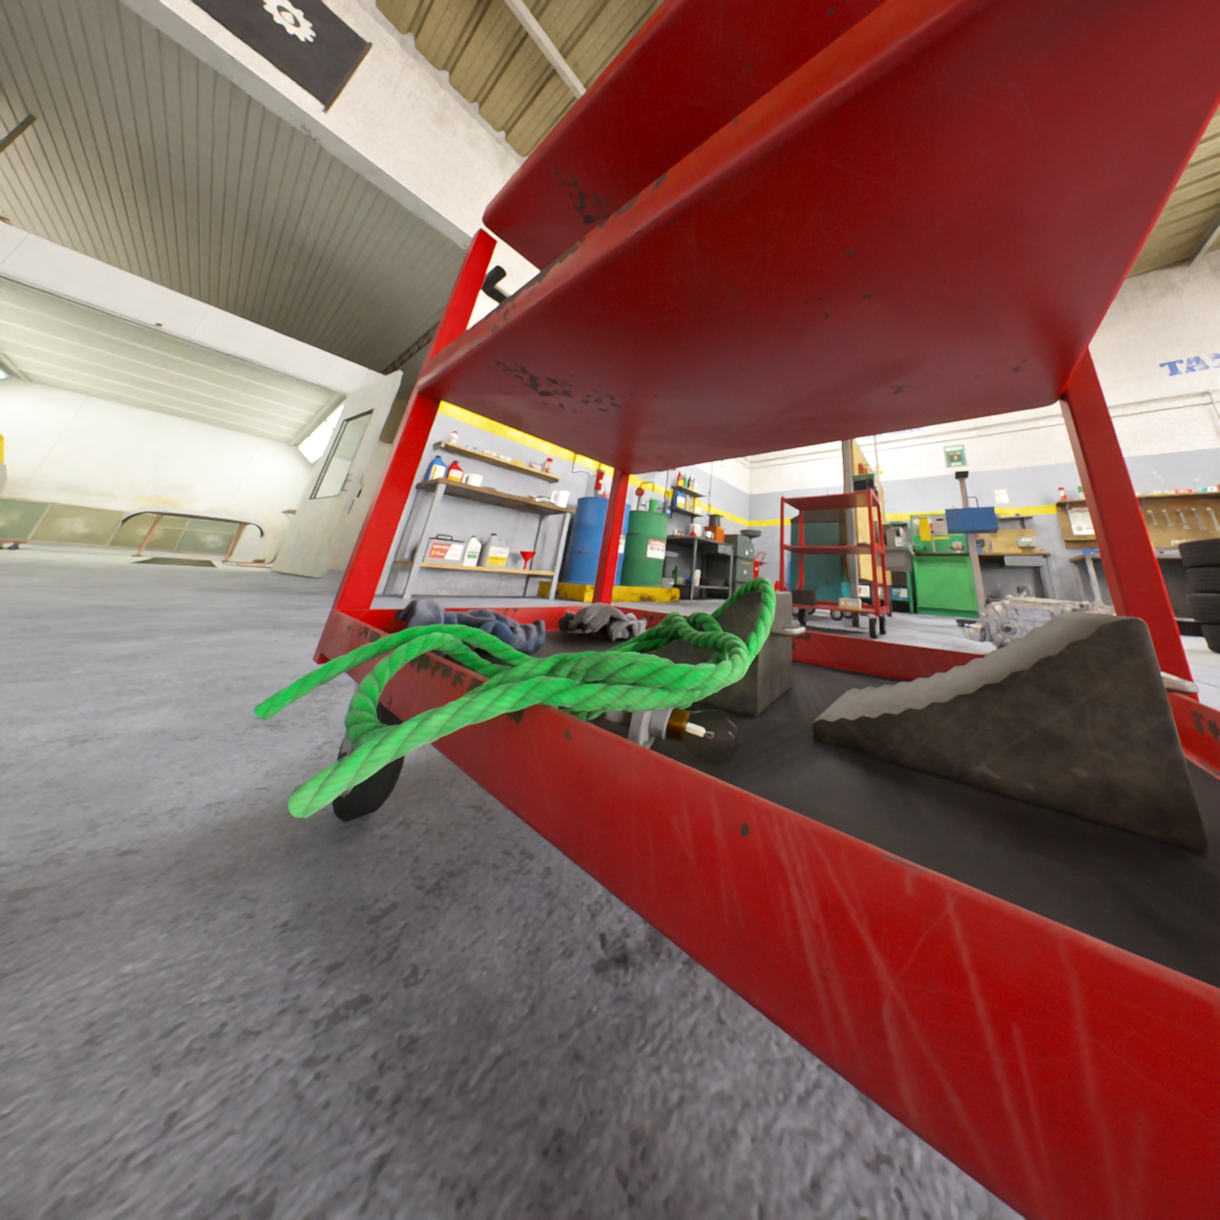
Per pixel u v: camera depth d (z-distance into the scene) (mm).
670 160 471
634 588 3545
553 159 479
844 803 160
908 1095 65
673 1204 129
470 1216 123
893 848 133
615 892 110
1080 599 4395
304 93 2446
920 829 145
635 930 234
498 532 3223
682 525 5555
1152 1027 53
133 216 4670
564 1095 155
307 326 6790
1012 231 219
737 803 97
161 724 453
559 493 3342
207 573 3194
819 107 170
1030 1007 60
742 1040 179
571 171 492
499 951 214
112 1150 129
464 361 398
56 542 5533
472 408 515
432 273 5217
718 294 283
